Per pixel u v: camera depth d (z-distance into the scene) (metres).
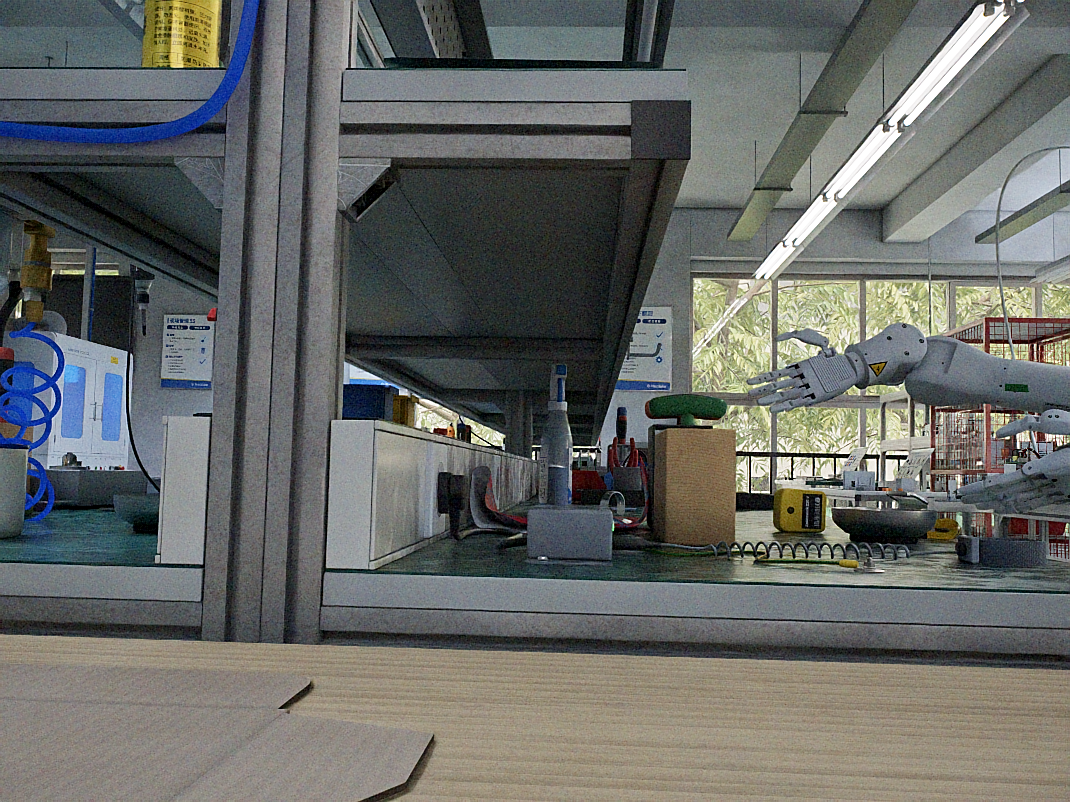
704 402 1.194
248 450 0.659
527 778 0.345
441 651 0.582
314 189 0.670
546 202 0.916
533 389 2.993
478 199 0.912
